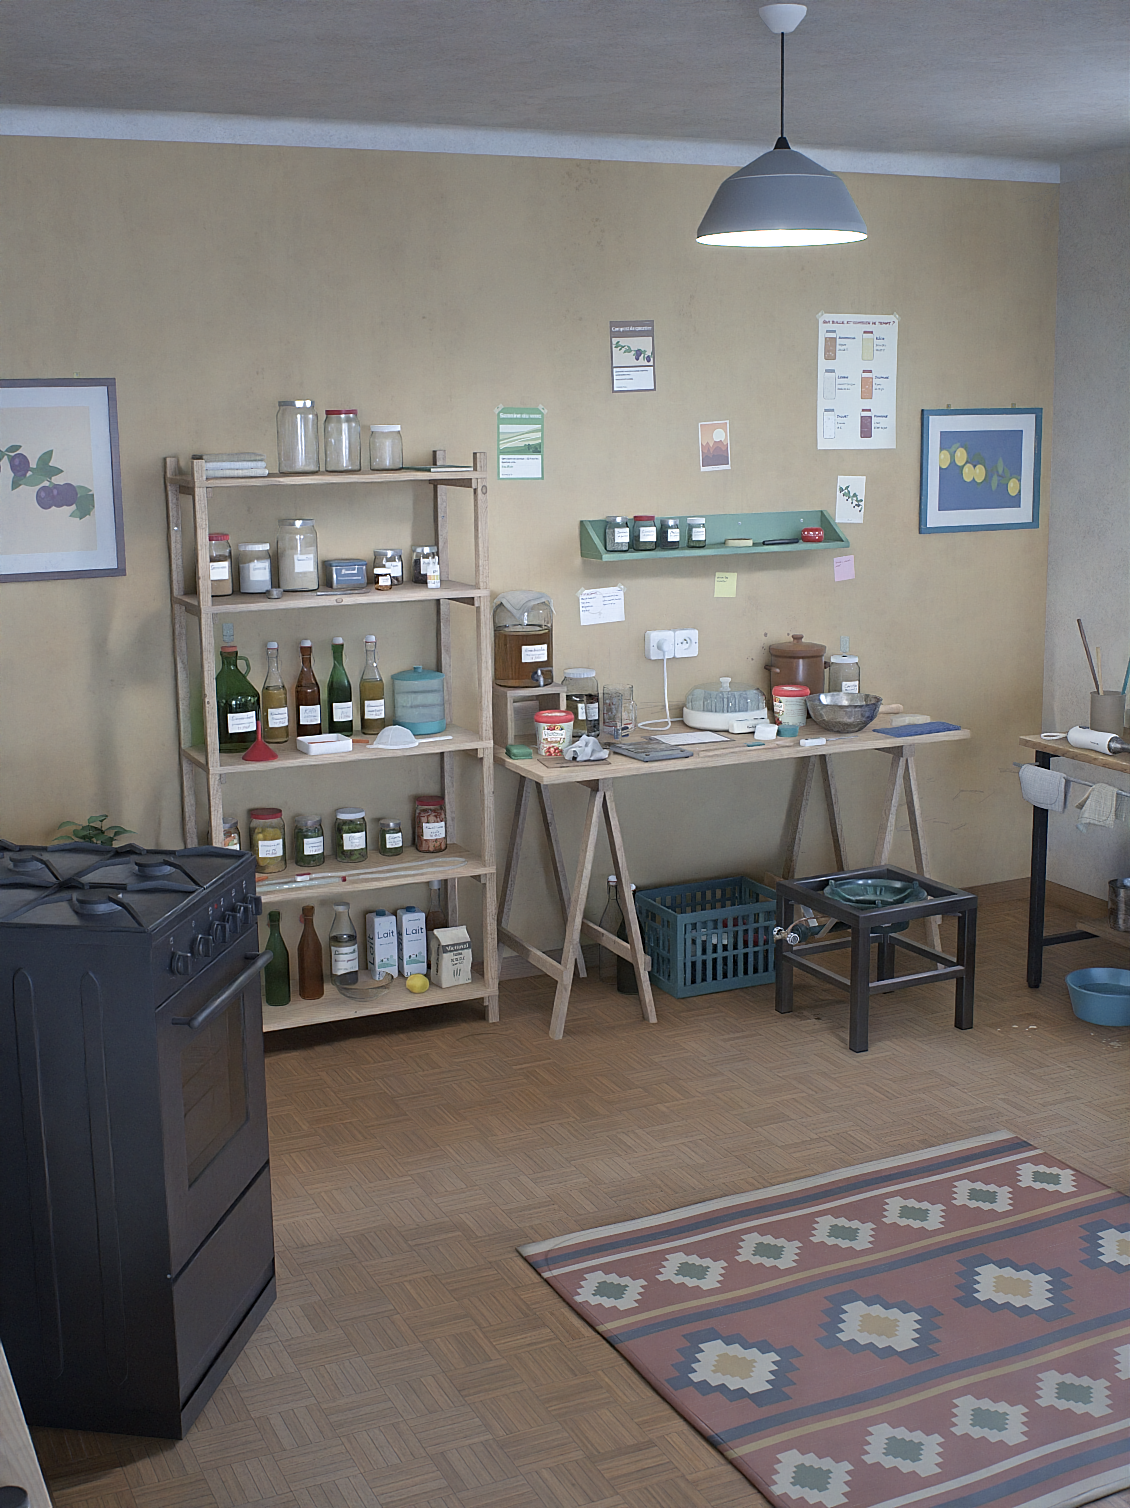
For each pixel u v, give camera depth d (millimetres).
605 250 5268
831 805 5834
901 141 5376
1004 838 6265
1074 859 6159
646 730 5439
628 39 3796
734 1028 5068
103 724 4885
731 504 5587
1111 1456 2971
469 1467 2987
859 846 6010
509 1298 3556
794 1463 2972
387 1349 3368
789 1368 3270
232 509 4935
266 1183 3475
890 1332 3394
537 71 4157
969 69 4183
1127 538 5778
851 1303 3507
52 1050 2954
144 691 4917
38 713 4807
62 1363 3064
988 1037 4964
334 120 4824
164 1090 2956
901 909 4846
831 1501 2866
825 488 5720
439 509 5140
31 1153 2993
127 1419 3067
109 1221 2992
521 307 5189
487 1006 5141
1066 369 5965
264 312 4880
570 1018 5169
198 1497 2910
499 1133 4363
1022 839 6300
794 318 5571
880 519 5827
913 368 5784
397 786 5277
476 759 5369
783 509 5668
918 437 5836
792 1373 3253
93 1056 2938
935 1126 4364
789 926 5136
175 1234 3013
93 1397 3070
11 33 3615
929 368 5810
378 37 3736
